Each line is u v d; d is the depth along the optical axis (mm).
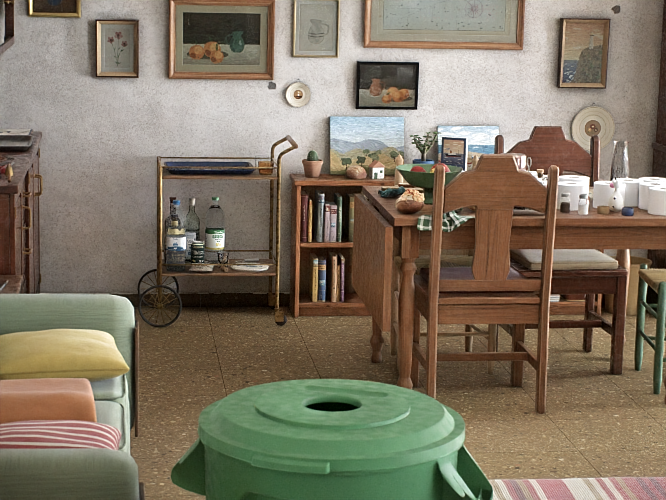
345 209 8060
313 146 8008
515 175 6134
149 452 5743
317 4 7871
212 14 7818
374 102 8000
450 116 8065
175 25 7800
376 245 6388
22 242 6500
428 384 6268
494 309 6274
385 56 7973
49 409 4434
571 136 8159
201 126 7923
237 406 3630
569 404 6477
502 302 6262
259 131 7962
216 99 7909
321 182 7775
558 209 6469
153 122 7891
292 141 7670
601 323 7116
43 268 7950
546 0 8022
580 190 6440
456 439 3525
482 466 5671
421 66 8004
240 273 7643
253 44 7872
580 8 8050
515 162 6124
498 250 6212
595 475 5600
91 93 7830
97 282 7995
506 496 5348
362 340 7459
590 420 6261
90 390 4592
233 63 7880
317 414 3546
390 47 7944
